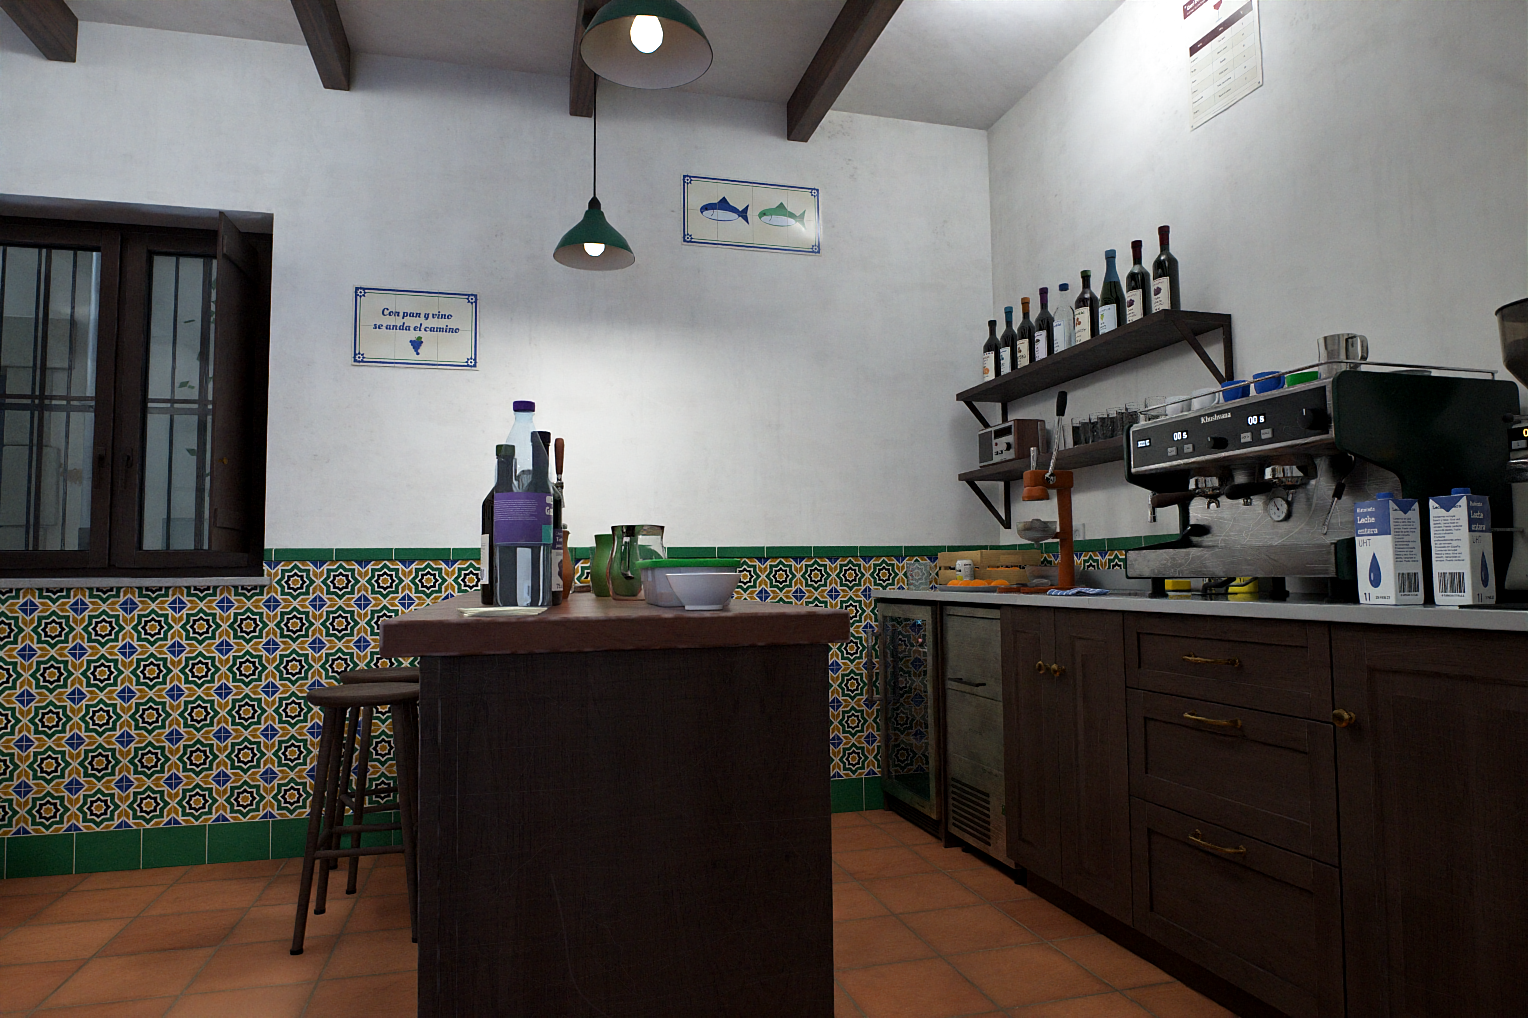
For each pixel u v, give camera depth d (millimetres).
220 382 3060
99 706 3056
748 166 3812
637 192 3680
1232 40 2695
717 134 3786
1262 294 2594
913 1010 2022
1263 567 1863
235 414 3211
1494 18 1959
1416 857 1504
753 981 1192
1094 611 2362
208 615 3163
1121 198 3205
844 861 3086
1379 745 1581
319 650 3249
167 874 2999
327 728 2460
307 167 3356
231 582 3167
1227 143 2722
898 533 3878
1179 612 2030
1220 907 1938
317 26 2999
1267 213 2575
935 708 3269
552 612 1286
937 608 3285
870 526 3847
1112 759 2285
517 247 3539
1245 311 2655
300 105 3363
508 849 1124
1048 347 3412
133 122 3211
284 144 3340
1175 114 2939
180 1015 2018
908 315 3960
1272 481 1937
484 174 3524
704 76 3648
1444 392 1789
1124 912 2233
